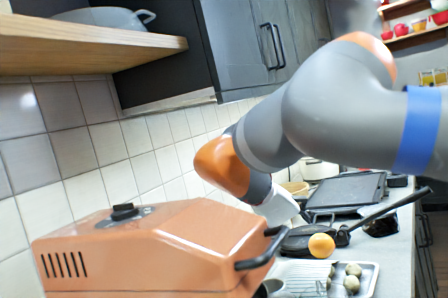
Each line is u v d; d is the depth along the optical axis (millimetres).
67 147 893
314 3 2008
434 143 447
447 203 3574
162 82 993
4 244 742
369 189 1546
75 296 584
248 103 1851
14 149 785
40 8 906
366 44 533
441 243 2996
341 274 1024
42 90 861
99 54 771
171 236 492
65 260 579
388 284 935
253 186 892
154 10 958
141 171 1100
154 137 1175
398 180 1636
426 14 3850
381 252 1103
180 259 484
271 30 1220
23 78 827
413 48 3953
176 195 1229
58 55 707
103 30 689
